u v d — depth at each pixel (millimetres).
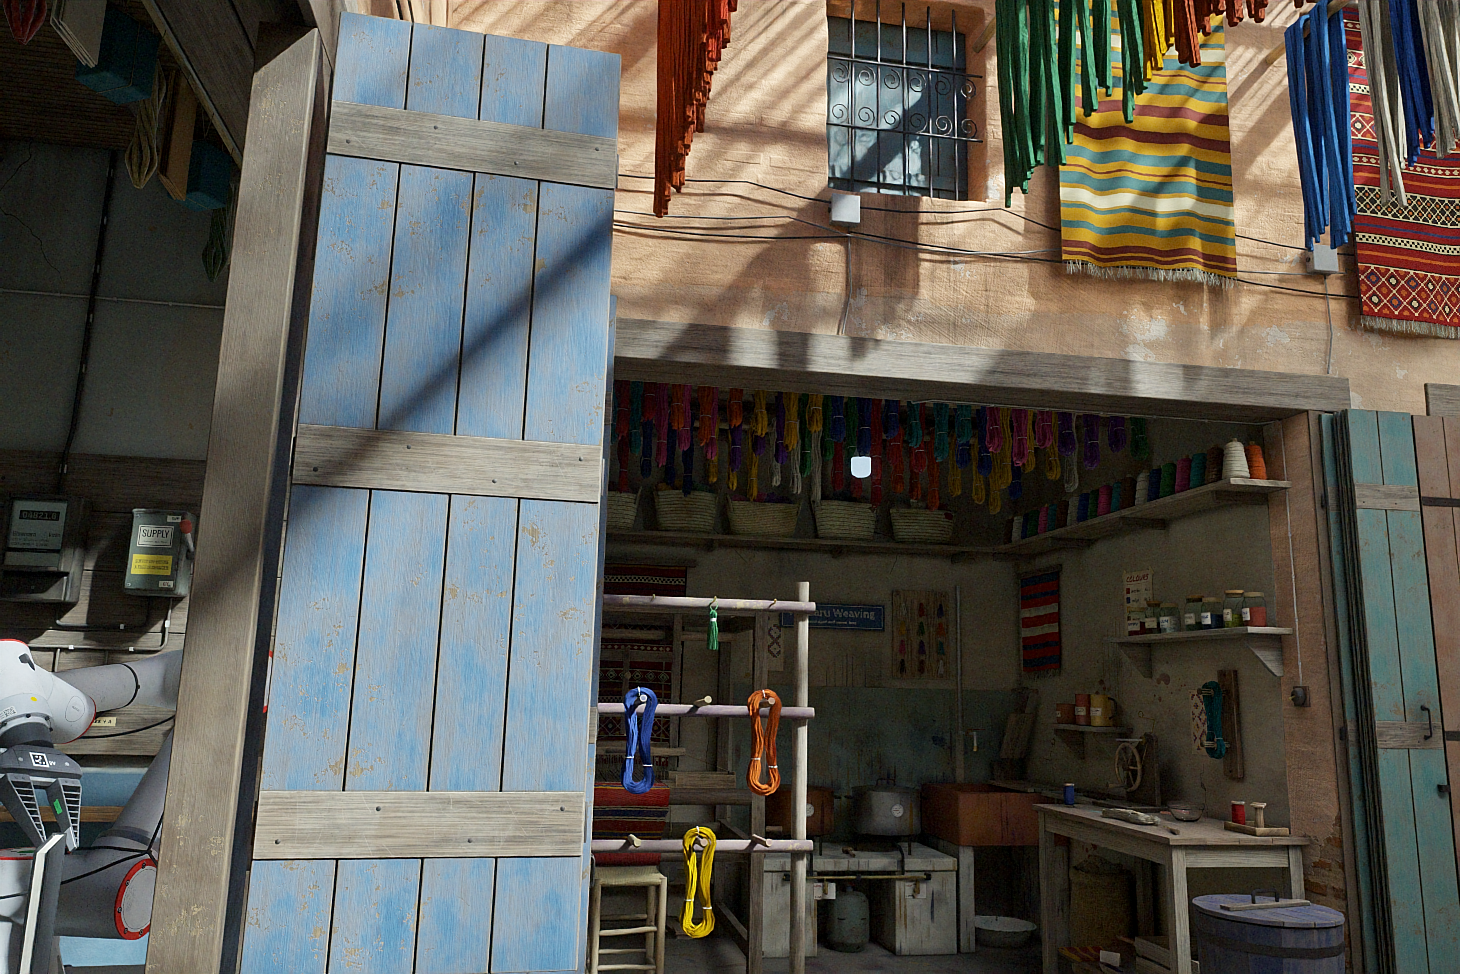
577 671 1614
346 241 1651
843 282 3745
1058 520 5369
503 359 1673
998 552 6074
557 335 1701
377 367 1627
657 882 4399
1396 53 3524
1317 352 4045
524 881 1543
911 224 3834
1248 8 2416
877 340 3714
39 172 2700
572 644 1619
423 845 1519
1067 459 4854
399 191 1684
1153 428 4987
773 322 3671
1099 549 5410
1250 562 4246
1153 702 4858
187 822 1465
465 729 1562
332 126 1676
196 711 1492
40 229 2675
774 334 3651
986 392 3843
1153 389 3871
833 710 5983
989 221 3889
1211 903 3388
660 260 3642
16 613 2486
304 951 1463
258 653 1567
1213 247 3962
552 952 1535
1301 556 3968
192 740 1484
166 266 2712
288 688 1518
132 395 2641
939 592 6210
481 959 1511
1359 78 4205
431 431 1628
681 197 3699
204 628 1514
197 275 2722
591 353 1708
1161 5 2790
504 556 1619
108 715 2481
